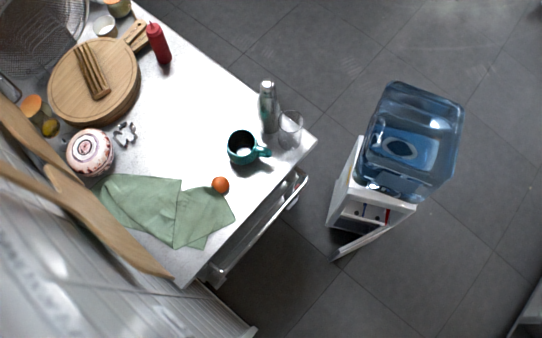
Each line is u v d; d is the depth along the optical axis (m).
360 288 1.948
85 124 1.247
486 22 2.456
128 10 1.404
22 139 0.800
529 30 2.440
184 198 1.191
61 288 0.449
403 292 1.933
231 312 1.817
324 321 1.903
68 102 1.253
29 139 0.879
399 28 2.434
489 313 1.873
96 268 0.661
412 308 1.905
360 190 1.374
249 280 1.977
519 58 2.362
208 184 1.219
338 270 1.981
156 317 0.704
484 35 2.419
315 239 2.034
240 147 1.244
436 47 2.386
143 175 1.231
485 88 2.289
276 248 2.024
